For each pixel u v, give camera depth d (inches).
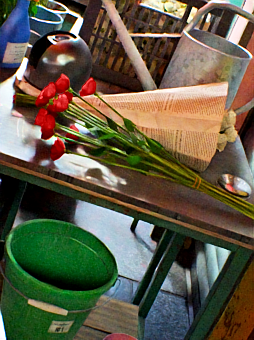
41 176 40.04
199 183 42.42
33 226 58.47
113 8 50.57
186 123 43.80
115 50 62.25
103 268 58.35
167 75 52.09
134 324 65.24
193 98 44.27
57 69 48.17
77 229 59.99
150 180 43.42
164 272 64.97
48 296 51.19
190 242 91.26
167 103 44.49
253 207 43.55
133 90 62.10
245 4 84.83
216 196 43.22
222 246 42.62
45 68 48.33
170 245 63.58
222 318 50.78
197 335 46.27
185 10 57.75
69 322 53.88
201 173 47.75
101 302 66.54
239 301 48.32
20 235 57.56
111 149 40.95
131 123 40.99
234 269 43.34
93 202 41.68
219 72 49.46
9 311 54.62
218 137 44.51
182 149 44.40
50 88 39.44
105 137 40.24
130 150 41.57
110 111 45.30
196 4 57.42
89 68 49.90
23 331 54.44
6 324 55.61
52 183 41.21
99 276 58.61
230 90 50.93
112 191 40.17
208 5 50.00
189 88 46.17
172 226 42.14
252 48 80.70
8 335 55.86
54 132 42.09
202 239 42.47
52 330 53.90
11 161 39.64
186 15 58.09
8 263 52.21
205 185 42.59
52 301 51.62
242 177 50.00
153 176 44.18
